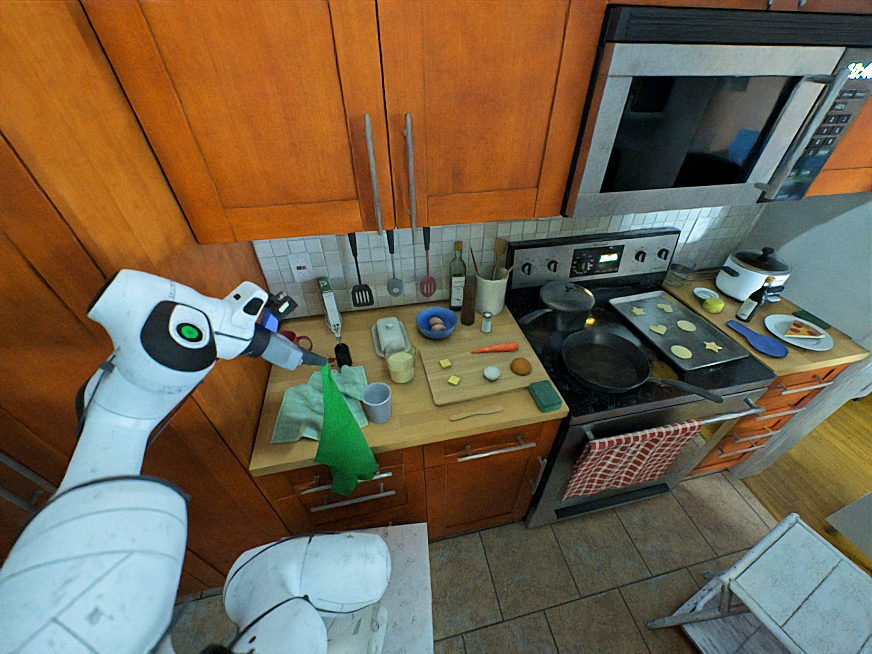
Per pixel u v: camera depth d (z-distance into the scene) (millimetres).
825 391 1411
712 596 1267
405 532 927
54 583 233
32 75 440
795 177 978
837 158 1041
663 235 1442
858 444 2005
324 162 748
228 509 1035
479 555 1551
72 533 254
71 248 502
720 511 1708
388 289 1303
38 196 455
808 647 872
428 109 728
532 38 689
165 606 270
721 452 1635
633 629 1360
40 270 511
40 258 501
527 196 892
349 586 525
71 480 353
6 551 929
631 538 1611
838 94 844
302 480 1006
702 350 1257
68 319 572
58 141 465
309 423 975
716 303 1400
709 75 753
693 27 694
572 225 1380
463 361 1169
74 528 257
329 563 536
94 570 244
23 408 661
